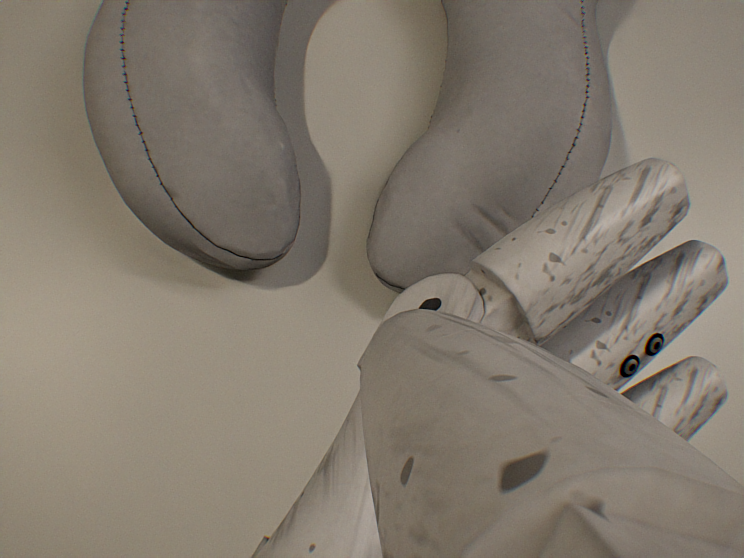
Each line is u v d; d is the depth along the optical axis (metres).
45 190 0.374
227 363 0.357
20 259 0.361
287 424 0.352
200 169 0.321
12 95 0.388
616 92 0.436
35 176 0.375
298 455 0.348
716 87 0.447
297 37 0.421
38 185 0.374
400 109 0.414
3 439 0.334
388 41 0.428
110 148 0.322
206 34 0.329
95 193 0.376
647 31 0.454
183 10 0.330
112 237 0.370
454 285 0.078
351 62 0.420
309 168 0.396
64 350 0.350
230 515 0.335
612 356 0.090
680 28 0.458
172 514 0.333
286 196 0.340
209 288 0.368
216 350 0.359
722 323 0.397
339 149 0.401
